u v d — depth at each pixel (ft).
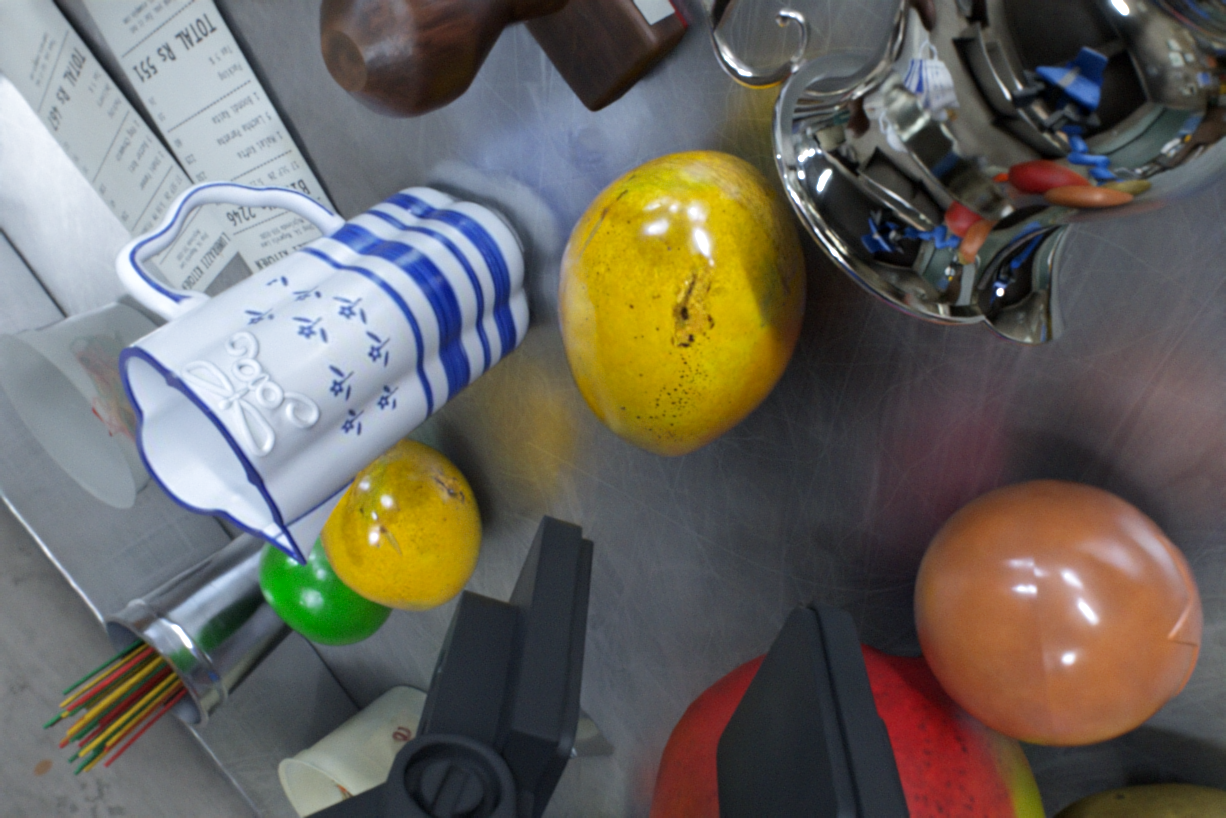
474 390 1.242
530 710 0.346
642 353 0.757
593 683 1.474
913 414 0.886
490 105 0.970
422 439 1.374
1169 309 0.711
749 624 1.185
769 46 0.774
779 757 0.430
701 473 1.088
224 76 1.168
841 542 1.024
